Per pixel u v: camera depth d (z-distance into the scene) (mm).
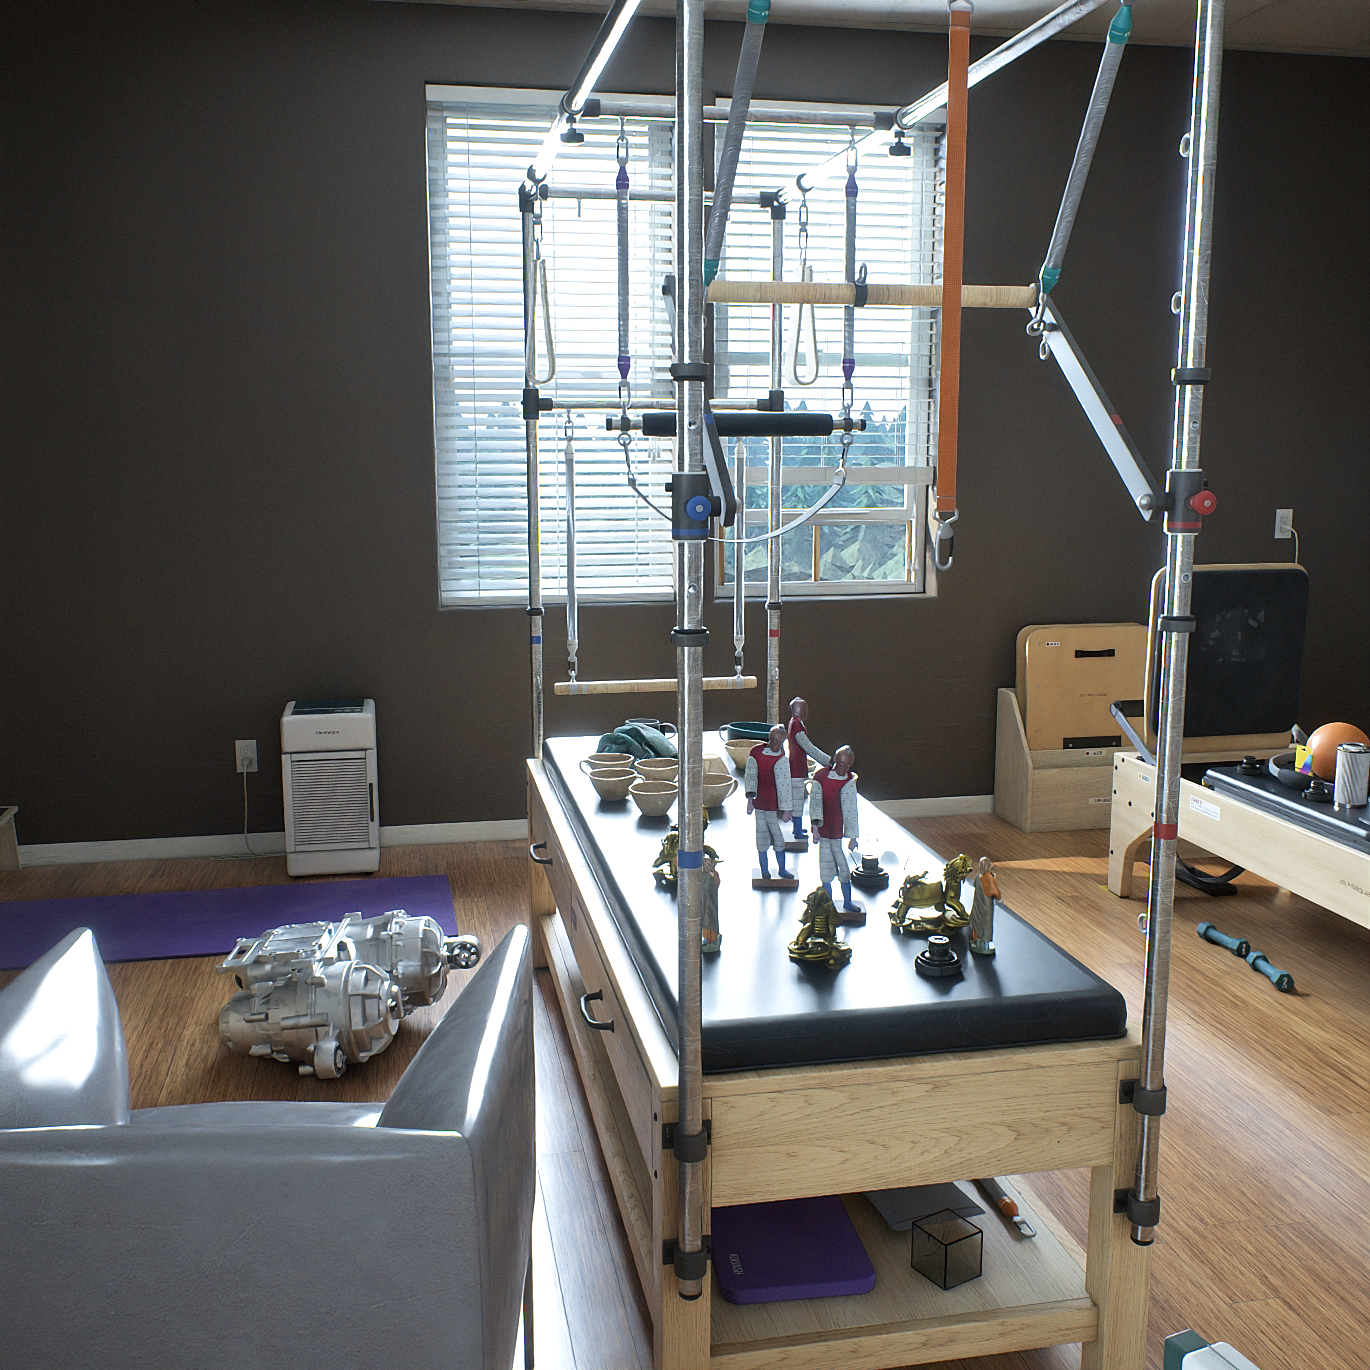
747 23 1734
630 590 5236
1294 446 5585
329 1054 3080
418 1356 1491
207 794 4984
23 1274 1467
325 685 5002
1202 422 5492
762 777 2522
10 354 4632
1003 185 5187
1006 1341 2099
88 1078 1813
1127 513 5493
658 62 4880
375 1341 1486
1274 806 3783
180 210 4661
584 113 2743
